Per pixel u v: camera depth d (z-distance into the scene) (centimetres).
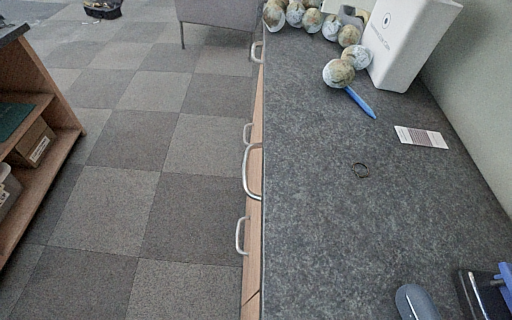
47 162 123.7
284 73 52.4
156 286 101.9
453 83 49.3
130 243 111.7
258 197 42.5
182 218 122.7
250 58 217.9
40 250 103.4
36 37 216.2
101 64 195.1
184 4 179.7
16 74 105.2
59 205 117.8
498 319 24.9
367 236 31.8
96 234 111.8
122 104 167.2
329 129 43.3
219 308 99.6
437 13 38.2
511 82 37.0
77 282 97.8
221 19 185.3
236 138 158.1
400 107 50.4
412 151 42.6
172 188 132.2
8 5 254.8
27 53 96.1
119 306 94.8
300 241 30.6
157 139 151.3
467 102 45.6
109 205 121.7
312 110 45.9
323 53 60.3
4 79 107.6
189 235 117.9
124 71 191.0
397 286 27.9
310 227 31.9
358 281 28.0
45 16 245.4
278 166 37.3
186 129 158.5
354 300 26.7
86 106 163.1
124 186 129.4
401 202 35.6
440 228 33.4
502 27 38.8
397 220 33.6
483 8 42.3
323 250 30.1
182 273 106.8
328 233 31.6
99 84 178.7
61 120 132.6
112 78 184.4
